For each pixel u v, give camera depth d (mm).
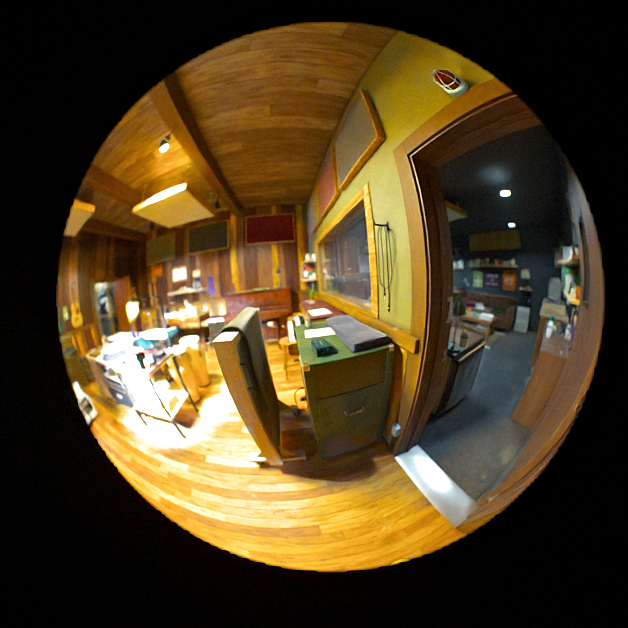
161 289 2862
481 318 2451
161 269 2803
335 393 804
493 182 971
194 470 469
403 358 871
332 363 769
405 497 428
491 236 2841
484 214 1973
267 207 3470
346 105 916
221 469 611
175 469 356
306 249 3862
